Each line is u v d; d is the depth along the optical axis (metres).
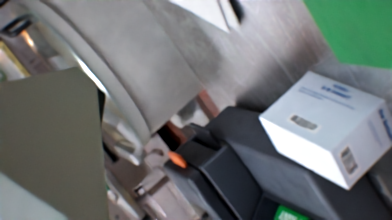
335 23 0.696
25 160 0.054
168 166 1.097
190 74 1.319
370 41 0.669
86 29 1.229
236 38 0.953
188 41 1.113
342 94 0.790
